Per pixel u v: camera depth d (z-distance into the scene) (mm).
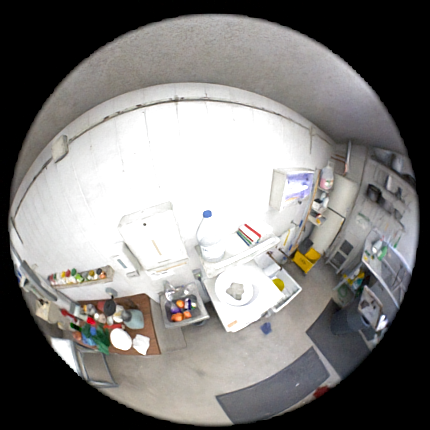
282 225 1163
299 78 155
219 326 1212
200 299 893
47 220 195
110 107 200
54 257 274
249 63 154
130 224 421
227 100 370
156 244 524
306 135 666
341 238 1400
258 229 763
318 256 1544
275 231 1154
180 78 233
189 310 828
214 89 329
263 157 638
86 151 246
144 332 564
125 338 417
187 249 773
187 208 622
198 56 120
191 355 829
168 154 444
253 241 694
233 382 431
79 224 364
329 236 1367
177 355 808
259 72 202
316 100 267
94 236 442
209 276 582
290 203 804
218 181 613
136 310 669
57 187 204
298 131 618
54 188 190
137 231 450
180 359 758
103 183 365
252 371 546
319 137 740
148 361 620
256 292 838
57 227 265
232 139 514
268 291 881
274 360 612
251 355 771
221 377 523
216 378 511
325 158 972
